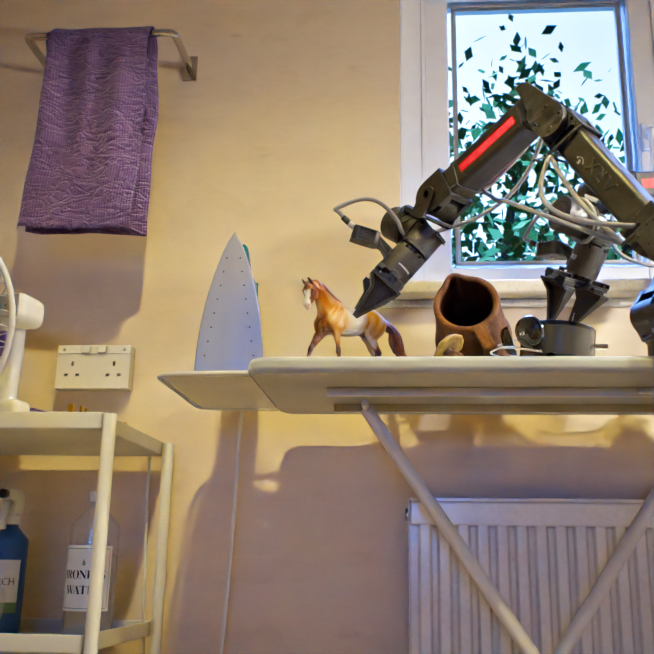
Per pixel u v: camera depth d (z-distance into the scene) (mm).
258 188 1857
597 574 1511
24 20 2011
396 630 1602
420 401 1515
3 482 1728
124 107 1745
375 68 1912
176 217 1852
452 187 1474
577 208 1488
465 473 1668
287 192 1849
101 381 1733
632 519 1528
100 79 1773
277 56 1938
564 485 1649
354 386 1397
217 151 1887
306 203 1839
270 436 1714
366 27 1941
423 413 1633
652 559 1515
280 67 1930
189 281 1812
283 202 1844
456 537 1381
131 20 1990
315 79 1916
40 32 1999
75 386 1734
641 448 1656
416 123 2112
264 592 1637
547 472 1657
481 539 1539
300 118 1893
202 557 1662
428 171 2081
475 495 1656
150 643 1585
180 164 1885
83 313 1810
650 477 1641
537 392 1380
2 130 1939
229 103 1915
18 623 1536
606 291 1607
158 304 1804
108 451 1332
